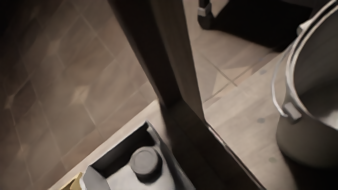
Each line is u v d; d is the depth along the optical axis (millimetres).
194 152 275
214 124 542
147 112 325
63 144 1156
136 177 310
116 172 331
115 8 167
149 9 177
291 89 277
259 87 500
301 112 271
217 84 761
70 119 1163
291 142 376
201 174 265
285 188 440
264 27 710
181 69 355
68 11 1369
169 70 246
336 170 396
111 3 168
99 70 1110
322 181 411
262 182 463
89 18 1236
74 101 1173
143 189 301
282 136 404
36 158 1266
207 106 766
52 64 1359
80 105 1140
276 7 702
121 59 1039
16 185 1329
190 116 286
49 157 1201
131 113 946
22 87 1514
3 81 1701
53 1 1493
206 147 267
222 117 534
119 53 1054
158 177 291
